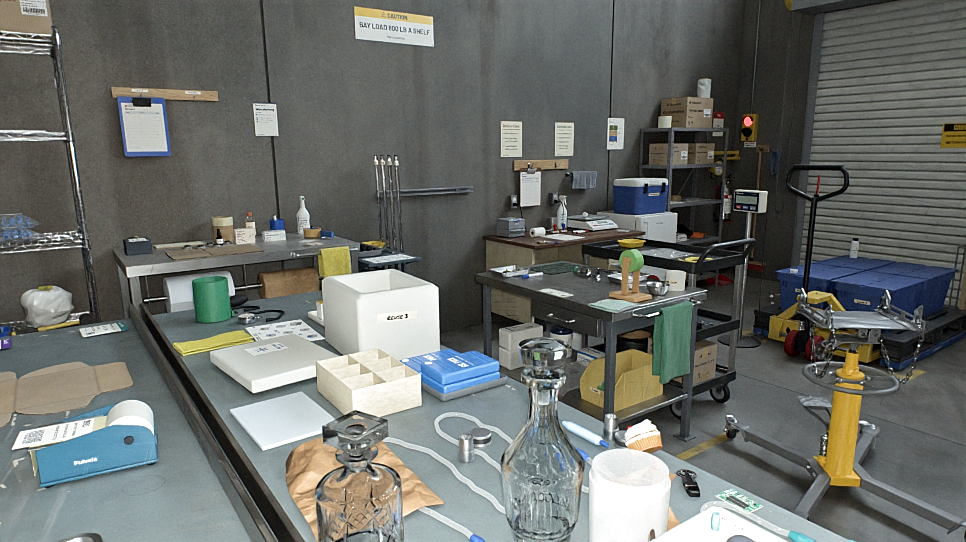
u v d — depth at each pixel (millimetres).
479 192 4806
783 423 3180
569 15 5043
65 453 1050
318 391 1453
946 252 5190
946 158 5096
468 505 983
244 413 1318
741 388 3645
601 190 5600
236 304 2248
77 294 3347
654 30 5662
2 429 1271
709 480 1050
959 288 4990
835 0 5288
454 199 4680
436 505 984
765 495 2526
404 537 904
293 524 856
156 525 939
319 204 4063
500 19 4656
